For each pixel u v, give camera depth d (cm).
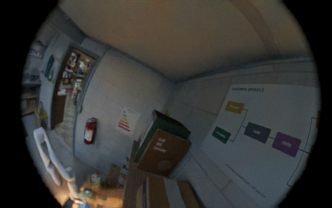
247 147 16.0
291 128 6.1
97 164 108.5
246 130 18.9
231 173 15.3
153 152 32.7
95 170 102.5
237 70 32.3
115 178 84.9
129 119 118.5
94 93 101.4
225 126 27.0
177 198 14.6
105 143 111.7
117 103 112.3
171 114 82.3
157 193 14.7
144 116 123.5
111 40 74.9
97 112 105.2
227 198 10.5
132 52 91.1
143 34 47.2
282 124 9.0
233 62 33.5
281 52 9.9
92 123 95.5
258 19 8.3
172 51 55.0
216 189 15.3
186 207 11.7
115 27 45.8
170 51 56.2
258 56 20.0
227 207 8.0
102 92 104.9
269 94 15.3
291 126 6.2
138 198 15.5
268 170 7.0
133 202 14.3
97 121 106.1
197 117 45.4
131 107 117.8
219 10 14.6
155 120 35.5
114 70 106.1
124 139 119.3
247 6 7.2
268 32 8.9
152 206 10.0
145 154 32.1
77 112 93.2
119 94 111.8
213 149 26.2
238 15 12.3
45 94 58.4
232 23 16.4
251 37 16.0
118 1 19.5
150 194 13.6
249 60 25.3
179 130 39.5
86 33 68.5
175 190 17.7
